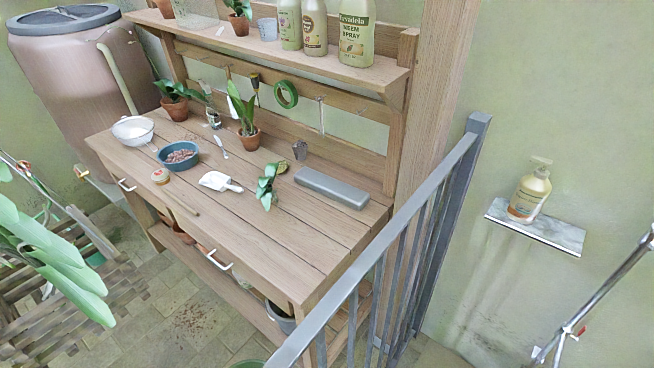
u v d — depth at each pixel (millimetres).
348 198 1151
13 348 347
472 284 1282
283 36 1008
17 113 1900
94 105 1673
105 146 1528
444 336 1592
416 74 748
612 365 1071
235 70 1471
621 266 829
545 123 819
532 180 839
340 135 1308
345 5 830
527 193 853
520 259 1079
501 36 780
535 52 754
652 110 680
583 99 744
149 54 1992
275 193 1182
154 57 1971
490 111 888
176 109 1622
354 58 893
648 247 756
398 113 981
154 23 1350
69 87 1592
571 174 843
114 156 1462
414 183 926
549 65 750
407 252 1108
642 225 803
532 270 1072
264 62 1365
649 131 700
